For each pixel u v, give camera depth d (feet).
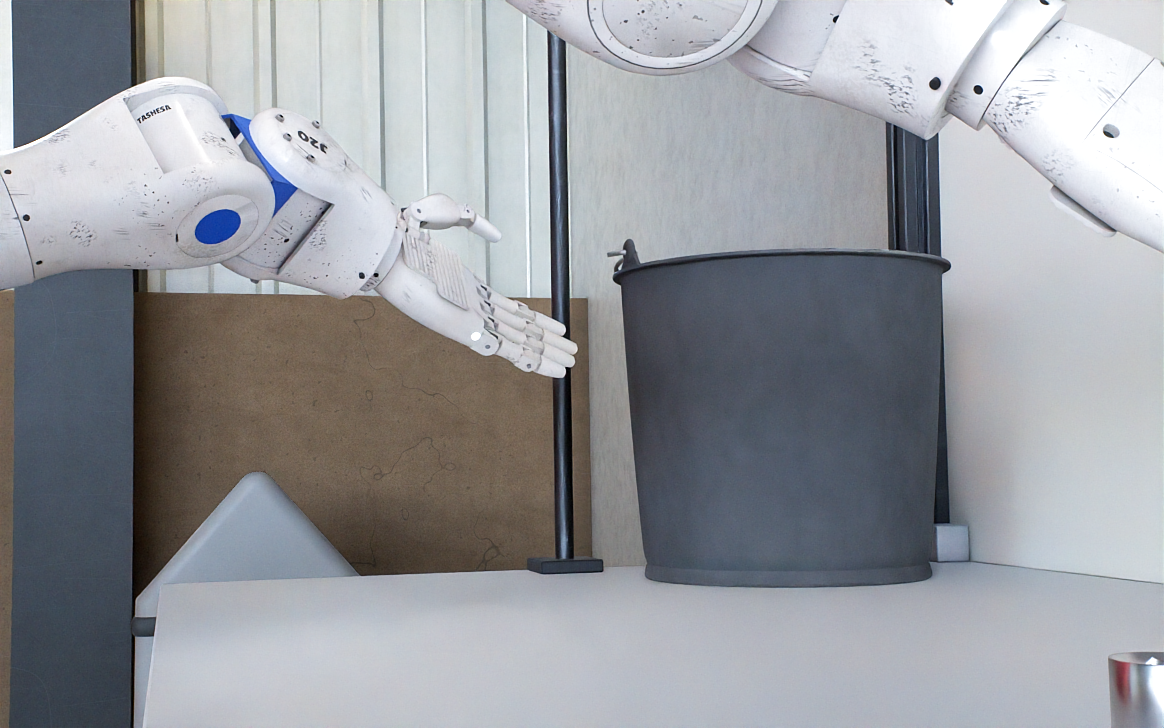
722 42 1.857
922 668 2.389
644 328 4.174
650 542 4.226
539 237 10.792
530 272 10.752
